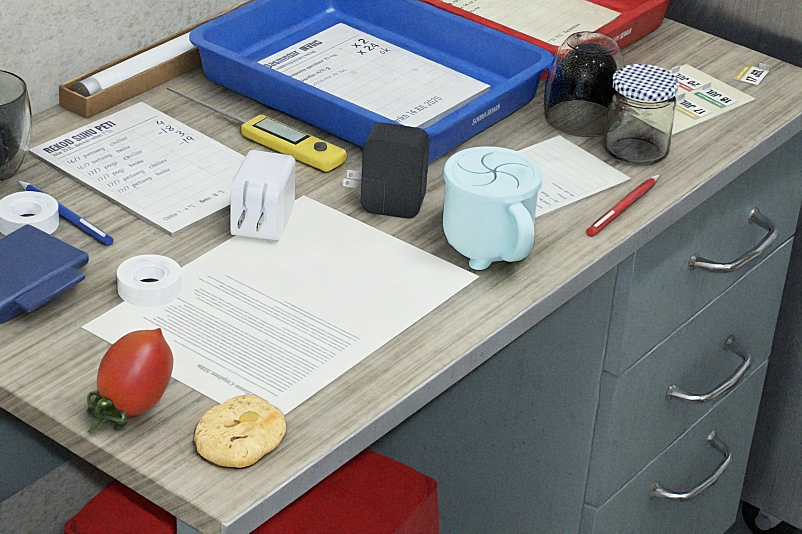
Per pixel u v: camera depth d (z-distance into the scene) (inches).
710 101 78.21
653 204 71.03
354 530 72.57
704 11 85.20
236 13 78.51
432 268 66.33
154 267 64.33
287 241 67.29
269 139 72.65
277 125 73.24
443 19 79.55
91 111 74.13
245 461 56.19
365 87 76.56
